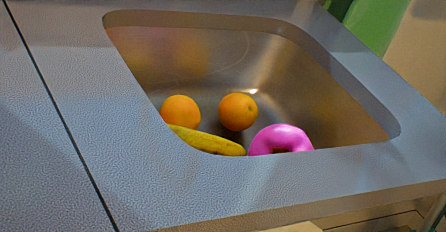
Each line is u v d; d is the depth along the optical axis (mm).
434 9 1627
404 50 1660
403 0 1337
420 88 1810
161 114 990
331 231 2004
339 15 1397
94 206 591
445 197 1680
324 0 1390
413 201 2211
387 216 2161
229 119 1053
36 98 696
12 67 728
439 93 1882
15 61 739
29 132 645
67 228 558
